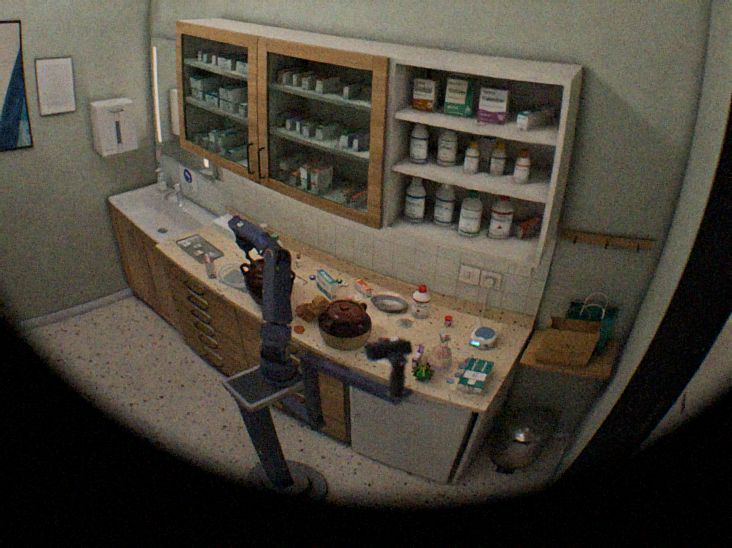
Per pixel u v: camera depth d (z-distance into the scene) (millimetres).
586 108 1452
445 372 1255
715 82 1035
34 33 1896
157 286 2079
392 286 1802
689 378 710
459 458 1180
